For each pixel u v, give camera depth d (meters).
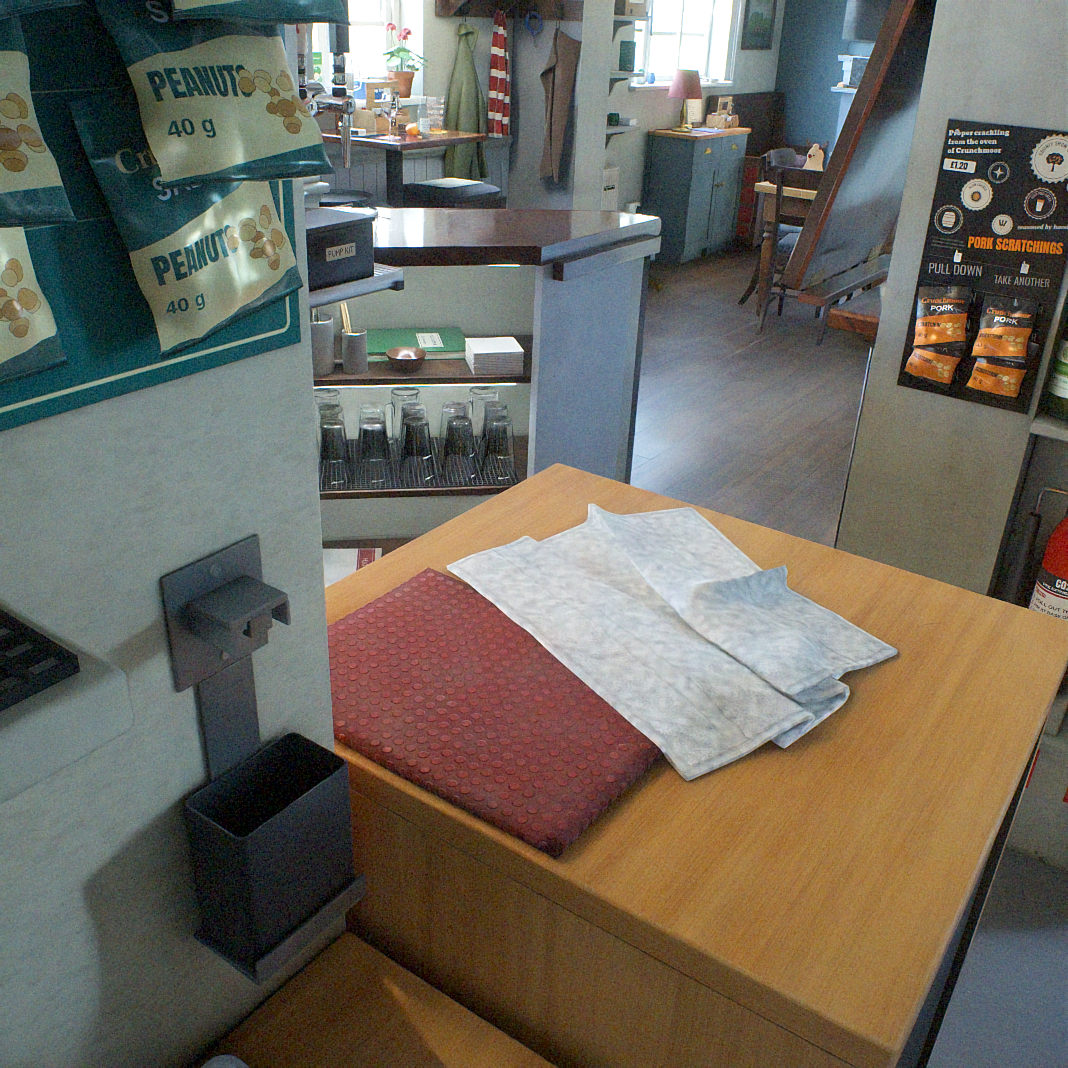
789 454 4.201
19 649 0.301
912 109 2.108
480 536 1.079
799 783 0.748
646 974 0.647
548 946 0.695
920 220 1.908
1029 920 2.034
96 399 0.484
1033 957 1.950
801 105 8.483
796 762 0.770
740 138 7.445
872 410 2.091
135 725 0.566
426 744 0.761
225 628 0.554
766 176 5.508
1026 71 1.720
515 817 0.695
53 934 0.559
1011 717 0.829
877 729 0.809
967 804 0.733
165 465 0.532
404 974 0.765
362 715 0.788
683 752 0.764
